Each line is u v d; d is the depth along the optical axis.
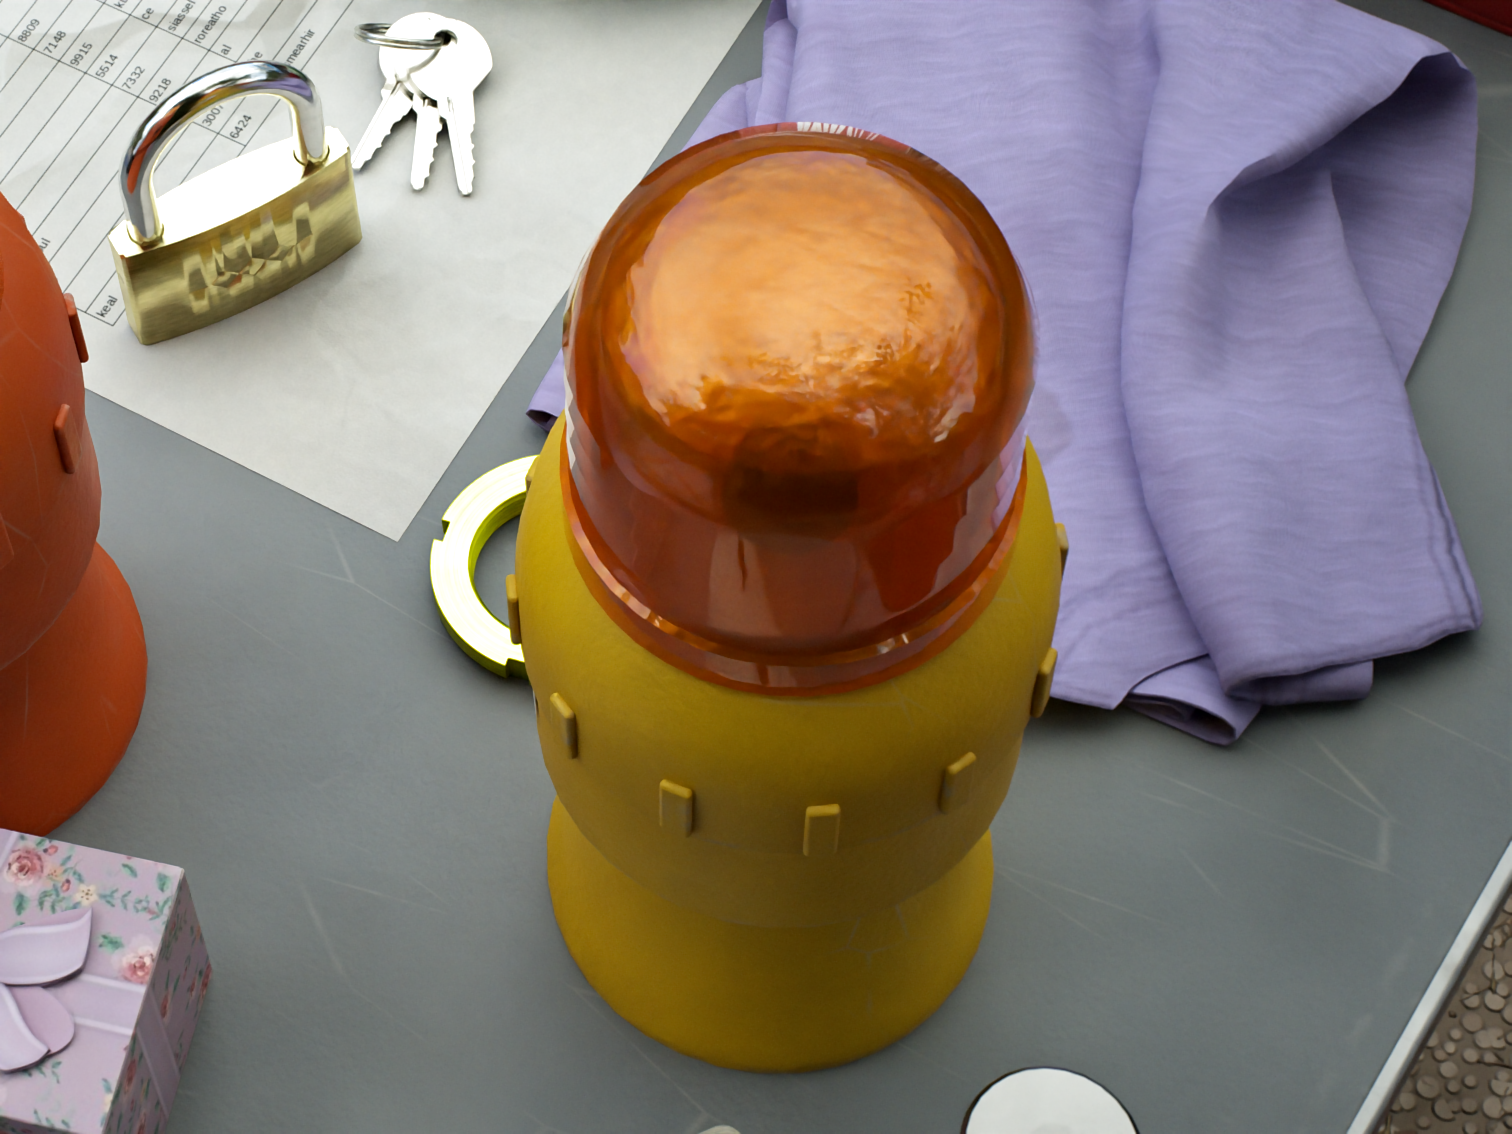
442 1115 0.727
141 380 0.829
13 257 0.662
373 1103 0.730
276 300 0.837
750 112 0.840
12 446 0.655
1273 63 0.802
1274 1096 0.713
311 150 0.805
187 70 0.875
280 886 0.758
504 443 0.810
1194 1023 0.722
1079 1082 0.656
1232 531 0.751
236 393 0.824
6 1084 0.684
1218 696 0.750
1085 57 0.825
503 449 0.809
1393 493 0.763
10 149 0.868
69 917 0.699
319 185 0.813
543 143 0.853
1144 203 0.799
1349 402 0.776
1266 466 0.761
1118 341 0.794
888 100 0.818
